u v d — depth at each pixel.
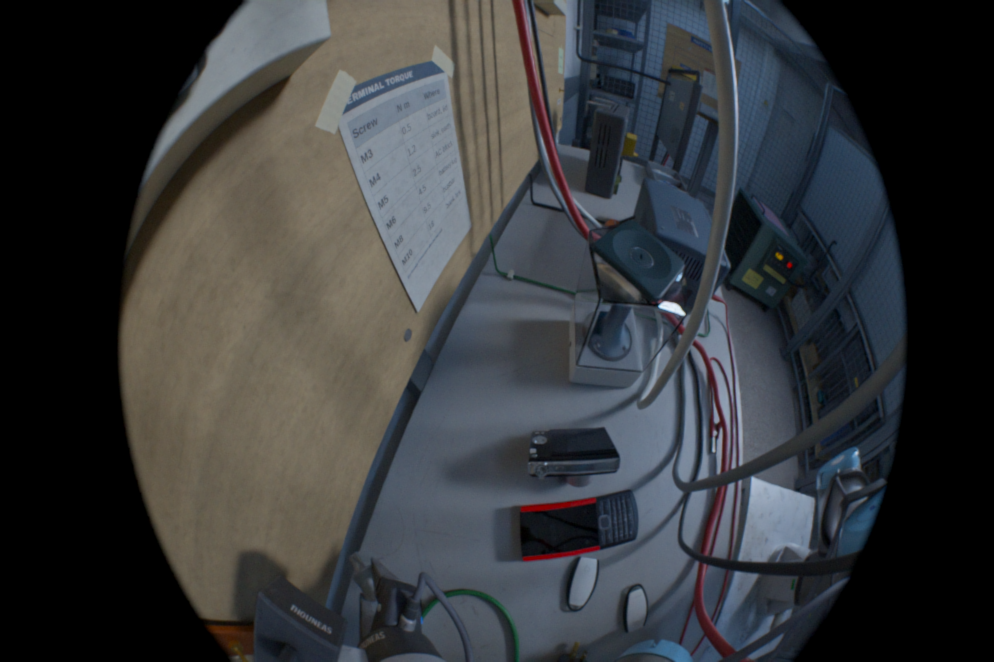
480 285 0.387
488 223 0.346
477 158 0.256
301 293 0.102
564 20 0.366
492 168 0.303
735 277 1.313
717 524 0.185
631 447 0.254
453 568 0.195
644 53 0.935
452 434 0.272
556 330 0.340
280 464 0.093
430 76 0.132
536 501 0.233
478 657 0.137
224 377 0.055
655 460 0.243
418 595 0.098
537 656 0.137
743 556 0.159
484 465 0.254
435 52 0.121
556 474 0.205
